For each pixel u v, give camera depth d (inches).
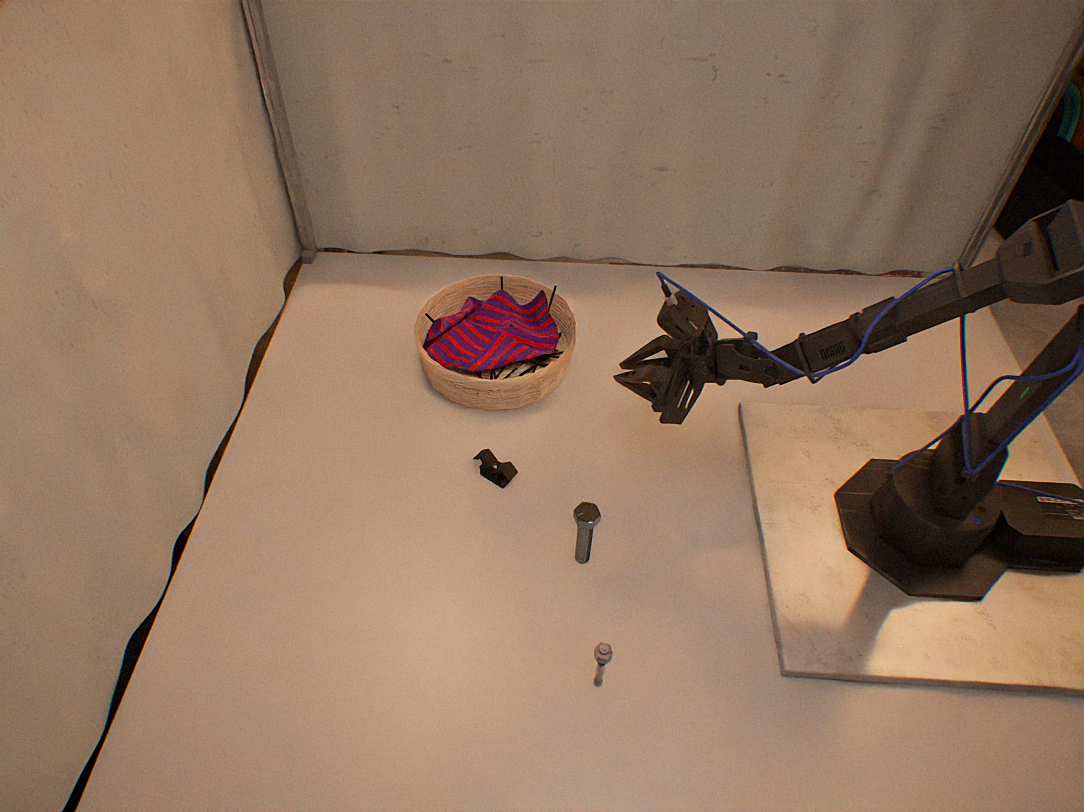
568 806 31.28
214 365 42.21
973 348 49.34
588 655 35.56
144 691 34.39
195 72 38.67
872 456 42.61
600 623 36.62
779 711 33.86
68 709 30.72
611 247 55.00
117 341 32.75
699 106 46.48
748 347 35.78
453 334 47.21
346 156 50.47
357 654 35.57
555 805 31.30
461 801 31.39
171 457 37.70
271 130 48.87
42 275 28.12
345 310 51.69
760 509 40.23
